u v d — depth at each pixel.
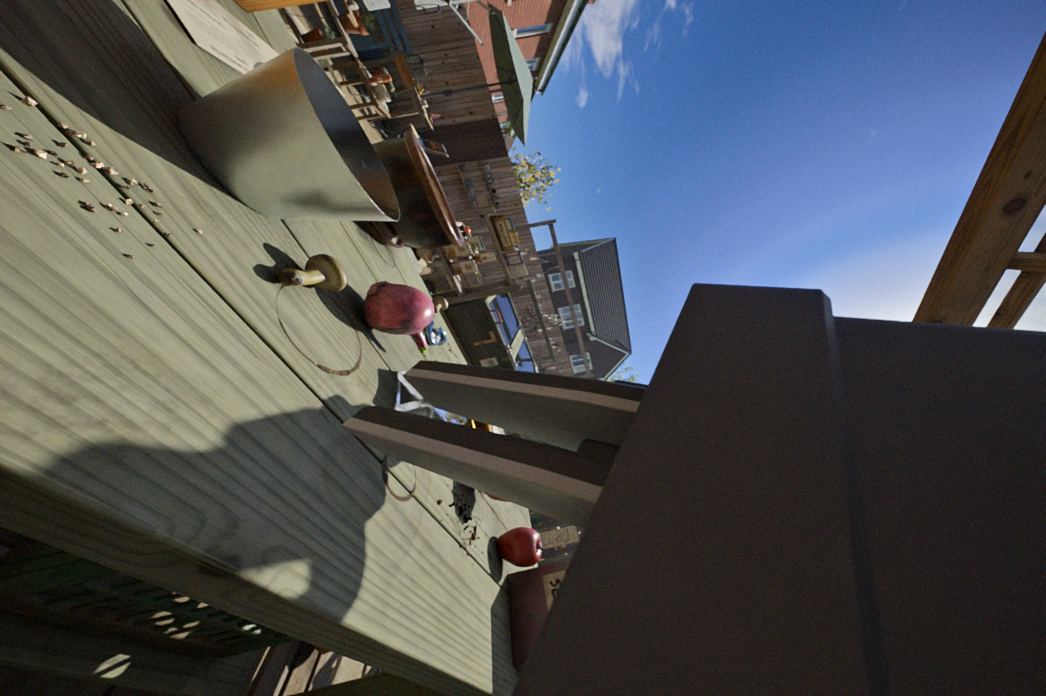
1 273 0.109
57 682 0.544
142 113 0.183
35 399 0.106
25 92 0.136
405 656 0.231
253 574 0.151
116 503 0.116
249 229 0.233
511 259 1.886
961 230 0.772
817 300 0.059
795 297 0.061
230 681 0.567
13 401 0.102
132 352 0.137
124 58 0.185
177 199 0.185
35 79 0.139
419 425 0.068
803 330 0.053
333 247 0.348
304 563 0.178
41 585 0.366
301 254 0.285
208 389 0.162
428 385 0.086
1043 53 0.589
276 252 0.253
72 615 0.412
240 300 0.202
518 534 0.506
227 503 0.151
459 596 0.335
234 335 0.189
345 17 1.857
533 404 0.071
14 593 0.367
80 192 0.140
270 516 0.169
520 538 0.500
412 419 0.070
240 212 0.231
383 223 0.473
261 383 0.194
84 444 0.113
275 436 0.190
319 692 0.523
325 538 0.198
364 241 0.442
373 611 0.214
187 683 0.514
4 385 0.101
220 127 0.199
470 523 0.424
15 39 0.138
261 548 0.159
